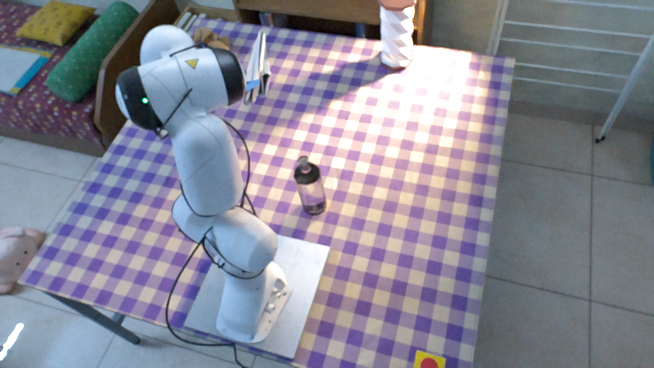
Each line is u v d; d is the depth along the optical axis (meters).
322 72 1.760
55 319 2.079
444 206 1.402
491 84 1.648
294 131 1.616
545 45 2.090
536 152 2.319
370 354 1.191
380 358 1.184
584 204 2.142
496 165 1.464
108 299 1.341
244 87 0.857
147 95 0.784
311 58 1.807
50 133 2.361
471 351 1.173
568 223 2.099
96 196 1.543
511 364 1.804
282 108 1.679
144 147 1.639
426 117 1.595
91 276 1.386
